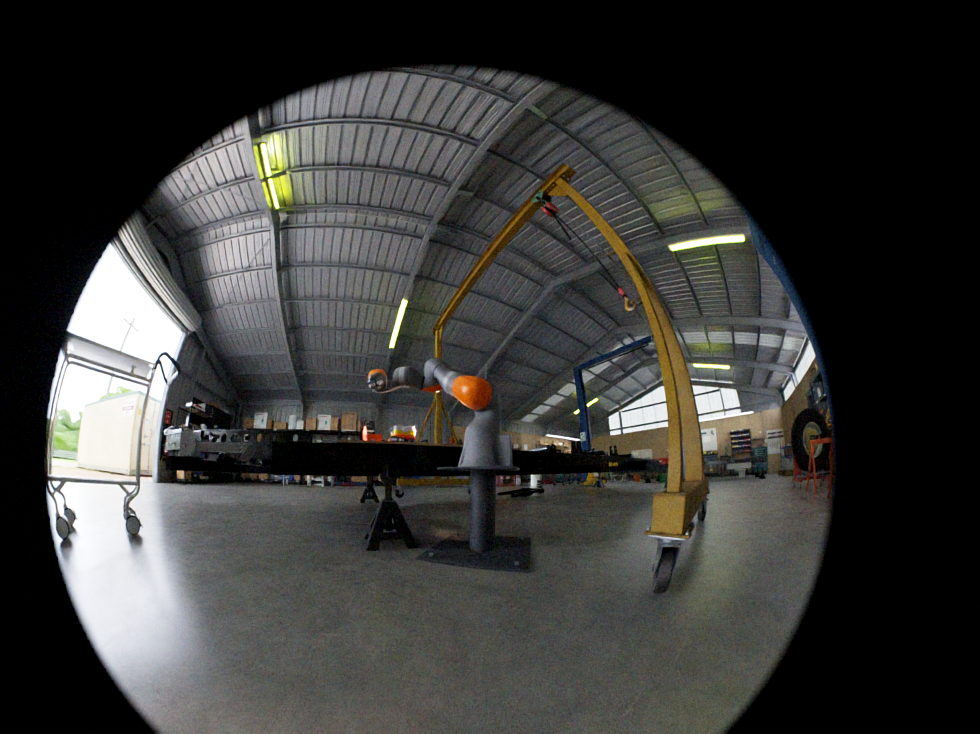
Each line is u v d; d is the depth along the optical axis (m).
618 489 3.909
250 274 2.503
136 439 2.317
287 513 1.699
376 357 5.960
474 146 0.788
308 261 2.822
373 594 0.588
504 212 2.076
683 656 0.131
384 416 8.426
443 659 0.328
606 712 0.119
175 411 2.776
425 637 0.401
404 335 5.317
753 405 2.502
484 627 0.435
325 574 0.680
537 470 1.823
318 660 0.275
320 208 1.756
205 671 0.111
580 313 4.599
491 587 0.646
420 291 4.145
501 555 0.914
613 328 4.890
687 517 0.322
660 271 1.868
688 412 0.608
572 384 7.967
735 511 0.678
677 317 2.797
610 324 4.767
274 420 6.915
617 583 0.515
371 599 0.557
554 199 1.489
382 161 1.057
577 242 2.285
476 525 1.000
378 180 1.437
